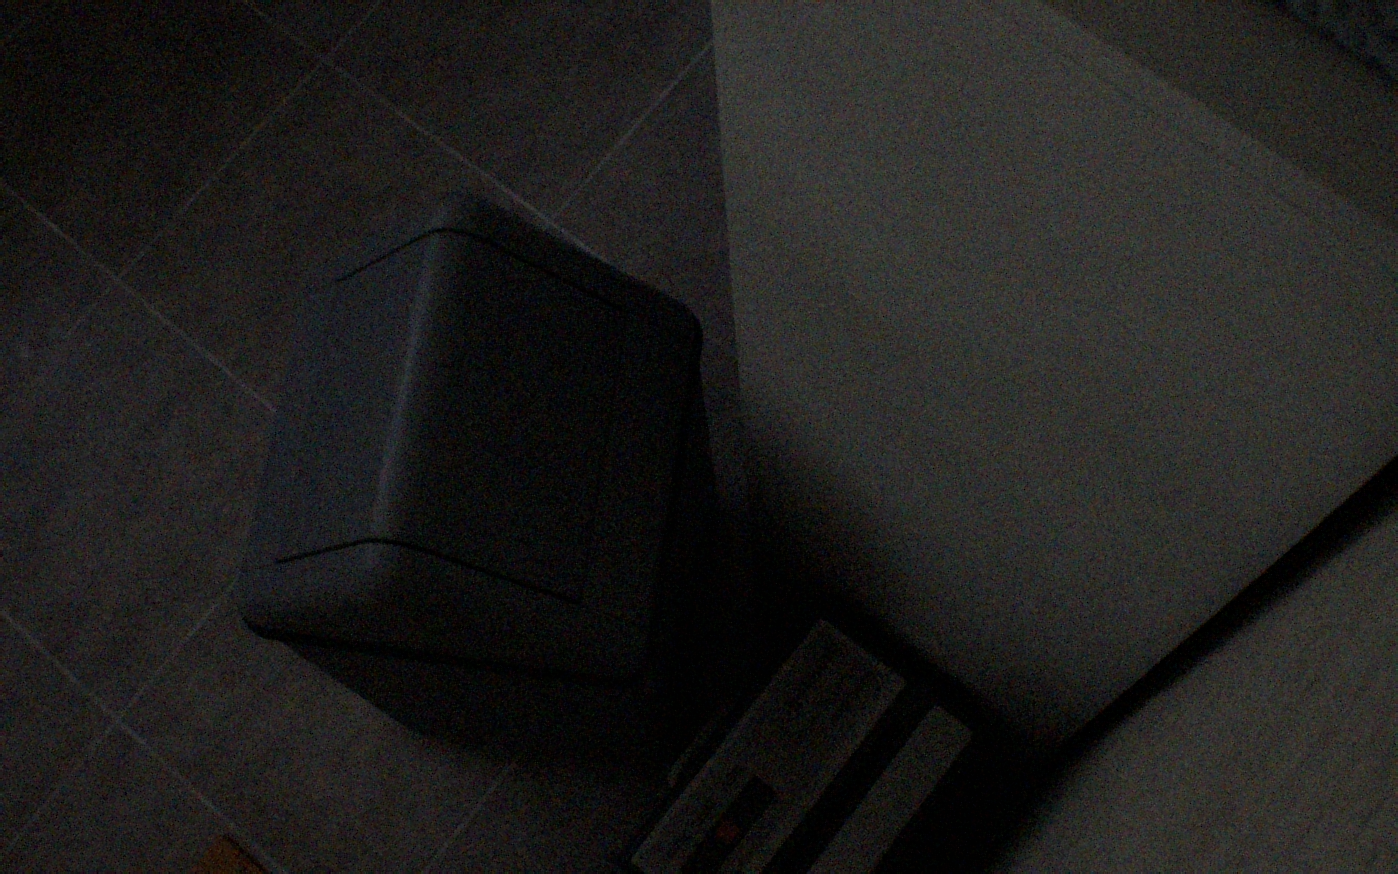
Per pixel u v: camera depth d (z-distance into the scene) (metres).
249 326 2.236
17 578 2.137
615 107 2.316
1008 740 1.688
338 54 2.367
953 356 0.943
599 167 2.287
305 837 2.014
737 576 2.095
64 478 2.179
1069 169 0.685
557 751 2.035
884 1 0.675
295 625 1.415
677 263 2.236
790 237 0.964
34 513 2.165
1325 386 0.683
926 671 1.684
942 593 1.389
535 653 1.368
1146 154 0.635
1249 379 0.724
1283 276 0.637
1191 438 0.815
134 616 2.113
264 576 1.398
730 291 2.219
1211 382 0.752
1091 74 0.616
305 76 2.358
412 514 1.255
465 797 2.022
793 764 1.597
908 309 0.932
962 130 0.720
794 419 1.266
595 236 2.254
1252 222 0.622
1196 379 0.760
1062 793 1.428
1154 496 0.907
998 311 0.851
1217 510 0.863
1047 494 1.022
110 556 2.141
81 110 2.360
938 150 0.751
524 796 2.019
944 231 0.817
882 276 0.918
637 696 1.530
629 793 2.014
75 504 2.166
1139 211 0.674
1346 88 0.584
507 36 2.362
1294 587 0.899
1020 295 0.817
